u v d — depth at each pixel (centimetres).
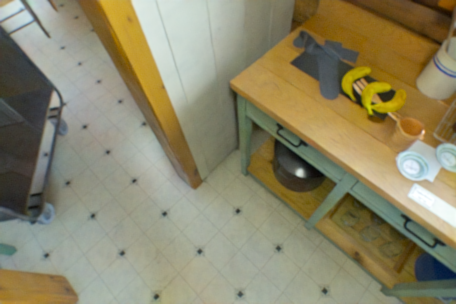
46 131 201.4
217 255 154.8
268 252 154.8
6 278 108.8
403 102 88.0
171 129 113.9
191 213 167.3
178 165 145.6
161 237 160.6
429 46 95.5
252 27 115.2
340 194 103.5
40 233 163.6
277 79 100.0
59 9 278.9
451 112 90.6
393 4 98.9
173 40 87.0
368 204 94.3
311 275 148.1
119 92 218.3
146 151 190.2
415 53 100.7
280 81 99.5
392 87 96.7
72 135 198.8
